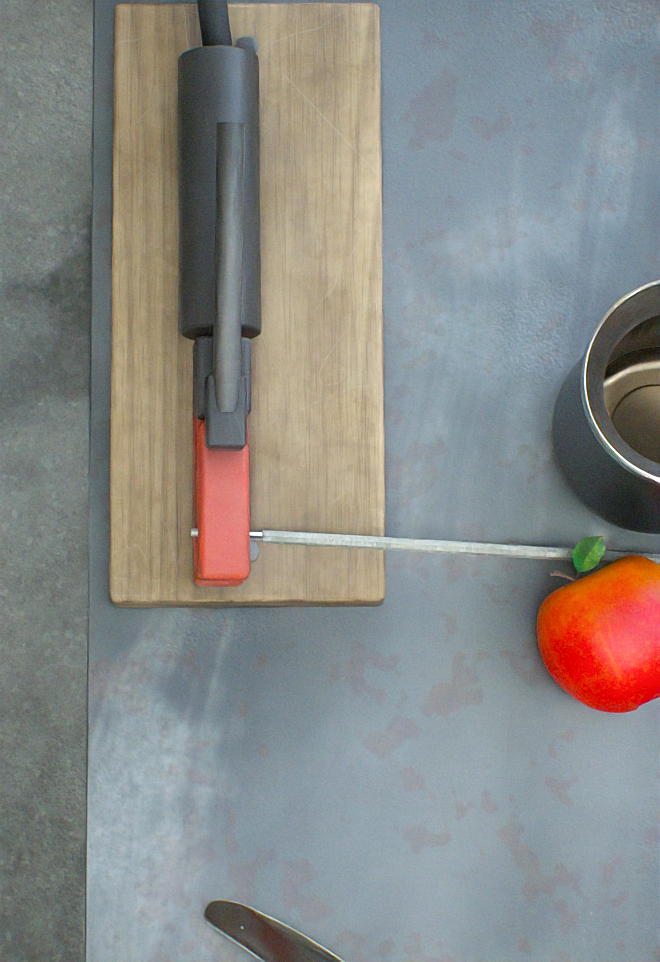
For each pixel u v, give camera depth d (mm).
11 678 1957
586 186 1143
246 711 1103
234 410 1065
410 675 1106
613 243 1139
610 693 1058
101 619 1110
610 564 1069
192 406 1103
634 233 1140
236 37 1131
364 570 1092
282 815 1096
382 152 1145
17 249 2013
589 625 1053
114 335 1109
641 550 1116
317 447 1100
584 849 1094
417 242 1138
